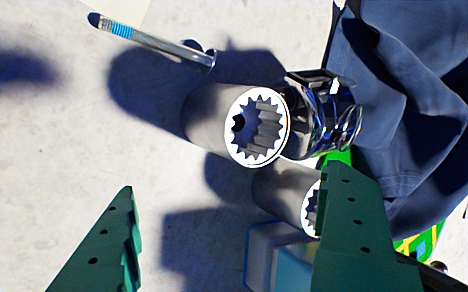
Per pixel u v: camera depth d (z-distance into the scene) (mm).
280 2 188
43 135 140
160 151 169
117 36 147
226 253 205
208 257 198
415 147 255
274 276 195
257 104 161
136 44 152
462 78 266
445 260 373
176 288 191
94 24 141
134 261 88
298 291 173
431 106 237
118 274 74
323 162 230
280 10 189
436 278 194
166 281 186
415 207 269
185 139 175
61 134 143
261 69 191
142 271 177
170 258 185
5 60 128
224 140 138
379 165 240
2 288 143
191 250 191
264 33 187
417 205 268
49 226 148
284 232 202
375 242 78
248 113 161
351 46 221
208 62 163
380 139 237
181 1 159
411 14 219
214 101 148
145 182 168
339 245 77
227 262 207
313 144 166
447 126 251
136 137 161
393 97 234
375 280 57
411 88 228
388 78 239
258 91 142
